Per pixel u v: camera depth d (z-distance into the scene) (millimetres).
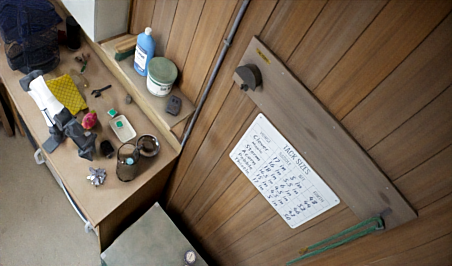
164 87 1250
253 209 1451
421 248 886
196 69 1238
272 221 1390
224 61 1106
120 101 1671
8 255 1609
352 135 888
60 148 1345
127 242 1584
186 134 1503
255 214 1461
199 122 1409
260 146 1184
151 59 1239
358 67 776
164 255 1643
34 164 2018
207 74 1211
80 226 1958
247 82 966
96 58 1761
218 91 1210
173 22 1195
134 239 1612
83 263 1836
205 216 1861
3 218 1710
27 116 1340
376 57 729
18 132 2076
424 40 627
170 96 1296
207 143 1450
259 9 899
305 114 944
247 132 1197
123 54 1296
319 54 837
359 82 794
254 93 1050
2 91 1975
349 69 797
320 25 793
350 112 857
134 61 1293
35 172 1991
